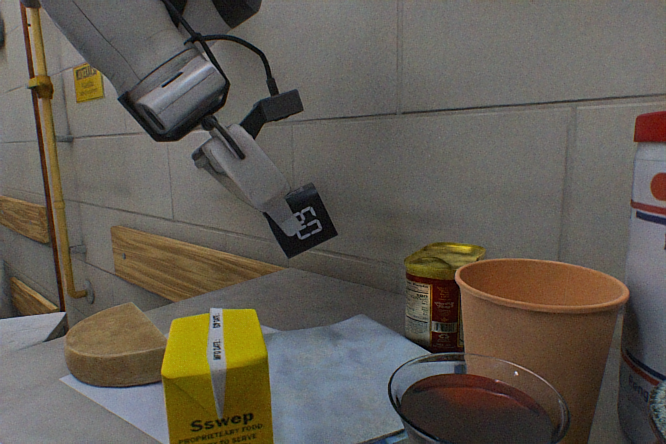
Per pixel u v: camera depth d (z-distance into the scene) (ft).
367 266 2.026
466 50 1.571
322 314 1.560
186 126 1.306
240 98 2.475
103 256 4.234
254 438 0.574
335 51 1.971
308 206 1.446
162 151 3.162
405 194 1.831
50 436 0.922
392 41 1.768
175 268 3.093
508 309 0.783
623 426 0.893
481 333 0.845
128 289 3.939
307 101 2.131
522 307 0.757
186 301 1.718
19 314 7.072
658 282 0.768
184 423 0.545
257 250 2.571
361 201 1.994
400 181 1.838
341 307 1.624
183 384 0.525
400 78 1.768
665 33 1.197
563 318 0.747
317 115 2.100
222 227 2.783
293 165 2.262
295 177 2.265
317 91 2.078
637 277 0.824
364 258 2.031
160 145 3.169
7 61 5.472
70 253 4.444
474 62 1.558
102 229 4.152
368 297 1.725
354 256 2.070
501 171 1.549
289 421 0.933
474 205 1.635
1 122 6.097
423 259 1.290
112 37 1.173
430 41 1.659
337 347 1.271
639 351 0.825
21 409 1.020
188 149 2.922
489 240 1.615
